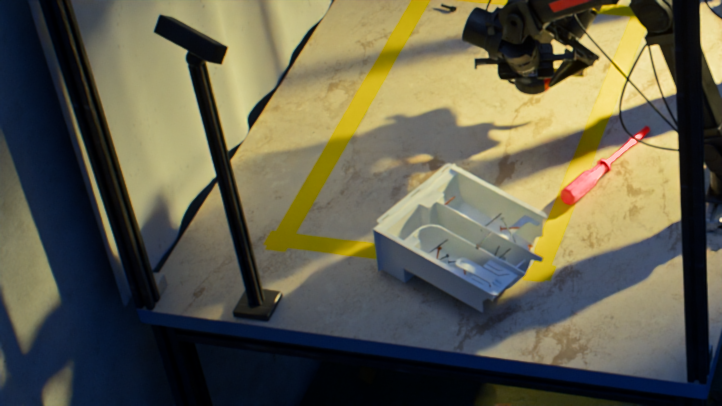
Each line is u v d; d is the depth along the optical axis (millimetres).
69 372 2686
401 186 2963
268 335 2718
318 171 3001
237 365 3278
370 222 2892
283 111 3138
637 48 3261
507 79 2945
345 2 3410
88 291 2713
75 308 2681
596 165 2956
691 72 2219
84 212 2673
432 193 2801
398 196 2943
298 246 2850
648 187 2943
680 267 2785
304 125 3104
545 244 2837
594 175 2931
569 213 2896
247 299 2738
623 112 3108
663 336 2665
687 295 2472
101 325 2764
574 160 3005
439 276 2701
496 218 2778
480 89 3174
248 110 3134
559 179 2966
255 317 2713
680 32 2182
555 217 2889
